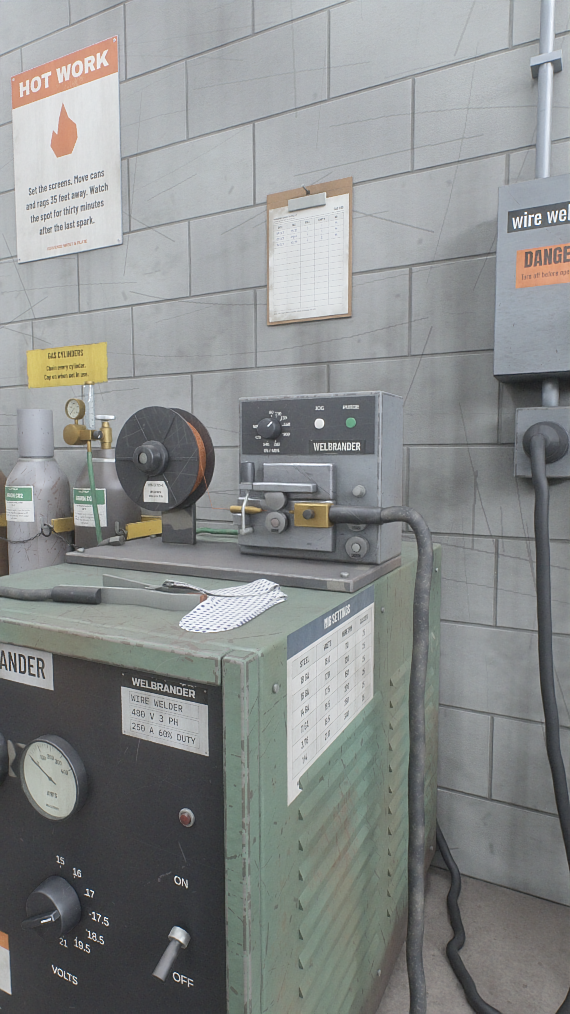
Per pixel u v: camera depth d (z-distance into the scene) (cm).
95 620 75.2
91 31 175.3
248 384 161.6
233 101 156.8
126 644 67.6
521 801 138.6
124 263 176.8
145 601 81.8
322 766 77.9
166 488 116.5
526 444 108.5
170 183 167.4
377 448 97.7
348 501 100.7
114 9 171.0
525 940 126.8
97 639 69.5
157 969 66.7
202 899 68.5
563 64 123.0
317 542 101.4
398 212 140.2
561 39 122.8
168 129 166.3
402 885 115.7
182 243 167.3
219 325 164.1
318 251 149.0
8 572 196.8
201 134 161.8
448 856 143.8
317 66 146.0
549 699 103.2
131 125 171.7
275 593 84.6
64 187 184.1
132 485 120.3
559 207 113.3
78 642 70.9
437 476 141.2
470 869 145.3
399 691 109.7
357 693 90.2
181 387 171.4
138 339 176.8
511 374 131.8
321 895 80.5
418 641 91.0
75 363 188.3
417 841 89.4
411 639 116.4
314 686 76.0
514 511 134.2
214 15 157.2
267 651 64.9
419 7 134.5
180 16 161.7
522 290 117.4
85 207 181.1
